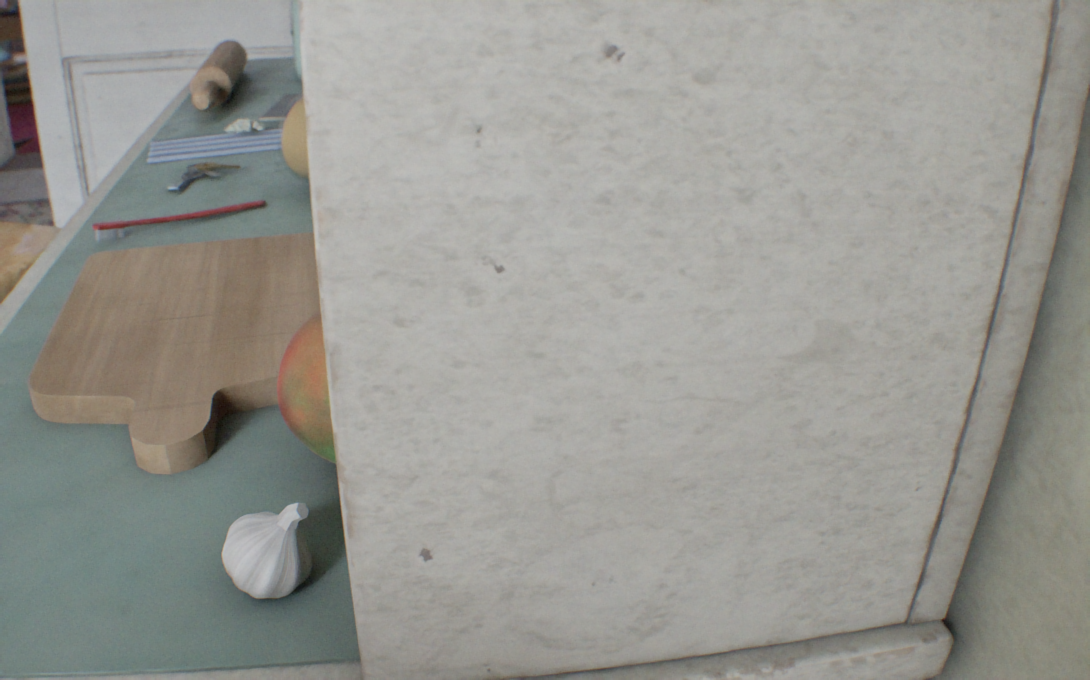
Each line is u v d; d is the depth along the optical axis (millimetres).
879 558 356
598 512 320
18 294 675
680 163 265
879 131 270
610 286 280
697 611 352
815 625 368
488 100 248
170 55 2113
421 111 246
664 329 290
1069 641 312
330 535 429
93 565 402
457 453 299
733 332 295
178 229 794
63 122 2184
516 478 308
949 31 258
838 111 265
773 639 367
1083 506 304
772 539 340
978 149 278
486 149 254
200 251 698
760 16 248
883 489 339
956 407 326
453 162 255
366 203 256
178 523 433
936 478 341
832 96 263
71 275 703
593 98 252
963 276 300
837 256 288
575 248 273
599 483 314
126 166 984
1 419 510
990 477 347
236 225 802
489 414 294
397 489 302
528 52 243
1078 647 307
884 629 379
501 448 301
